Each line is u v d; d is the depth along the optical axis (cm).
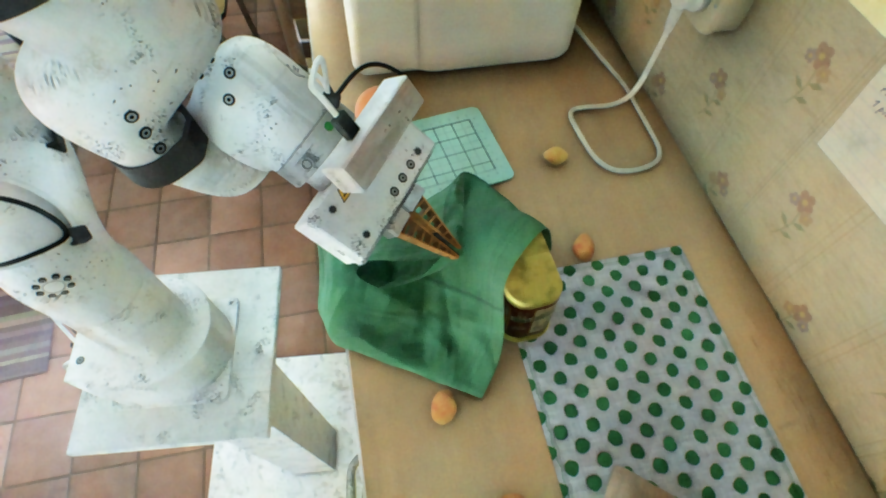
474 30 64.5
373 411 46.8
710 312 52.9
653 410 47.5
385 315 51.4
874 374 43.0
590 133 65.6
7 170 35.6
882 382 42.3
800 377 49.7
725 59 54.2
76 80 26.4
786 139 48.1
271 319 60.6
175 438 53.3
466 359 48.2
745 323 52.5
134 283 42.3
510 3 62.1
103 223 157.3
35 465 121.1
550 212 59.0
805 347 50.1
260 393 56.1
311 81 30.7
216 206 161.9
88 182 165.2
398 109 34.5
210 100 34.3
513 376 48.9
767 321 52.7
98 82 26.8
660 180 62.0
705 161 60.6
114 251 39.5
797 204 48.2
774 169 50.3
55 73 26.2
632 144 64.9
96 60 26.0
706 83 57.9
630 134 65.8
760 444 46.1
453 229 47.9
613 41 75.5
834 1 40.7
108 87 27.1
